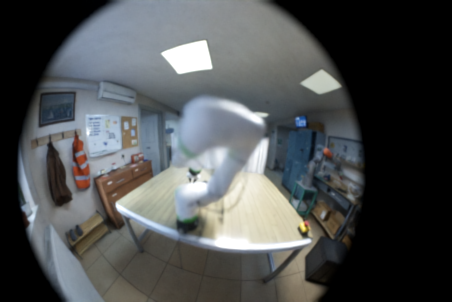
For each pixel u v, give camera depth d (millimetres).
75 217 738
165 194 934
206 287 652
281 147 4155
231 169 378
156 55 757
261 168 1403
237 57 747
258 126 239
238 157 326
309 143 1181
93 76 636
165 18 270
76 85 470
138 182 1778
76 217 755
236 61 830
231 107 200
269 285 477
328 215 567
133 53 608
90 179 1058
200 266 892
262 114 3000
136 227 1388
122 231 1248
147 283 643
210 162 1664
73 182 764
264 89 1325
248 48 540
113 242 1013
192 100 2626
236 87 1581
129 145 1825
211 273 799
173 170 1604
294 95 1002
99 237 994
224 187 458
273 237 406
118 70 801
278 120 3145
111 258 778
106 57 470
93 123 977
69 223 615
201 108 177
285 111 1952
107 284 456
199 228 564
